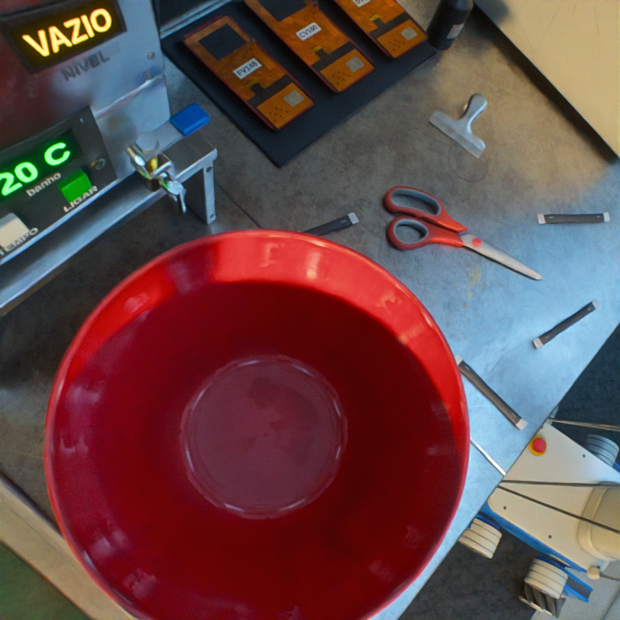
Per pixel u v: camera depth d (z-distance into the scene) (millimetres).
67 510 293
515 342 578
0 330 424
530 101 659
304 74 557
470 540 1112
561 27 595
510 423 555
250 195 517
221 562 393
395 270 550
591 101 638
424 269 561
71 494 304
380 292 398
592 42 583
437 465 396
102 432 356
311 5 558
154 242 479
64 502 293
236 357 470
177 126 311
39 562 391
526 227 615
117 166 328
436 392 405
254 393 474
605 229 653
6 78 225
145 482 396
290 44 540
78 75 246
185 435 448
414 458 423
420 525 377
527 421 562
